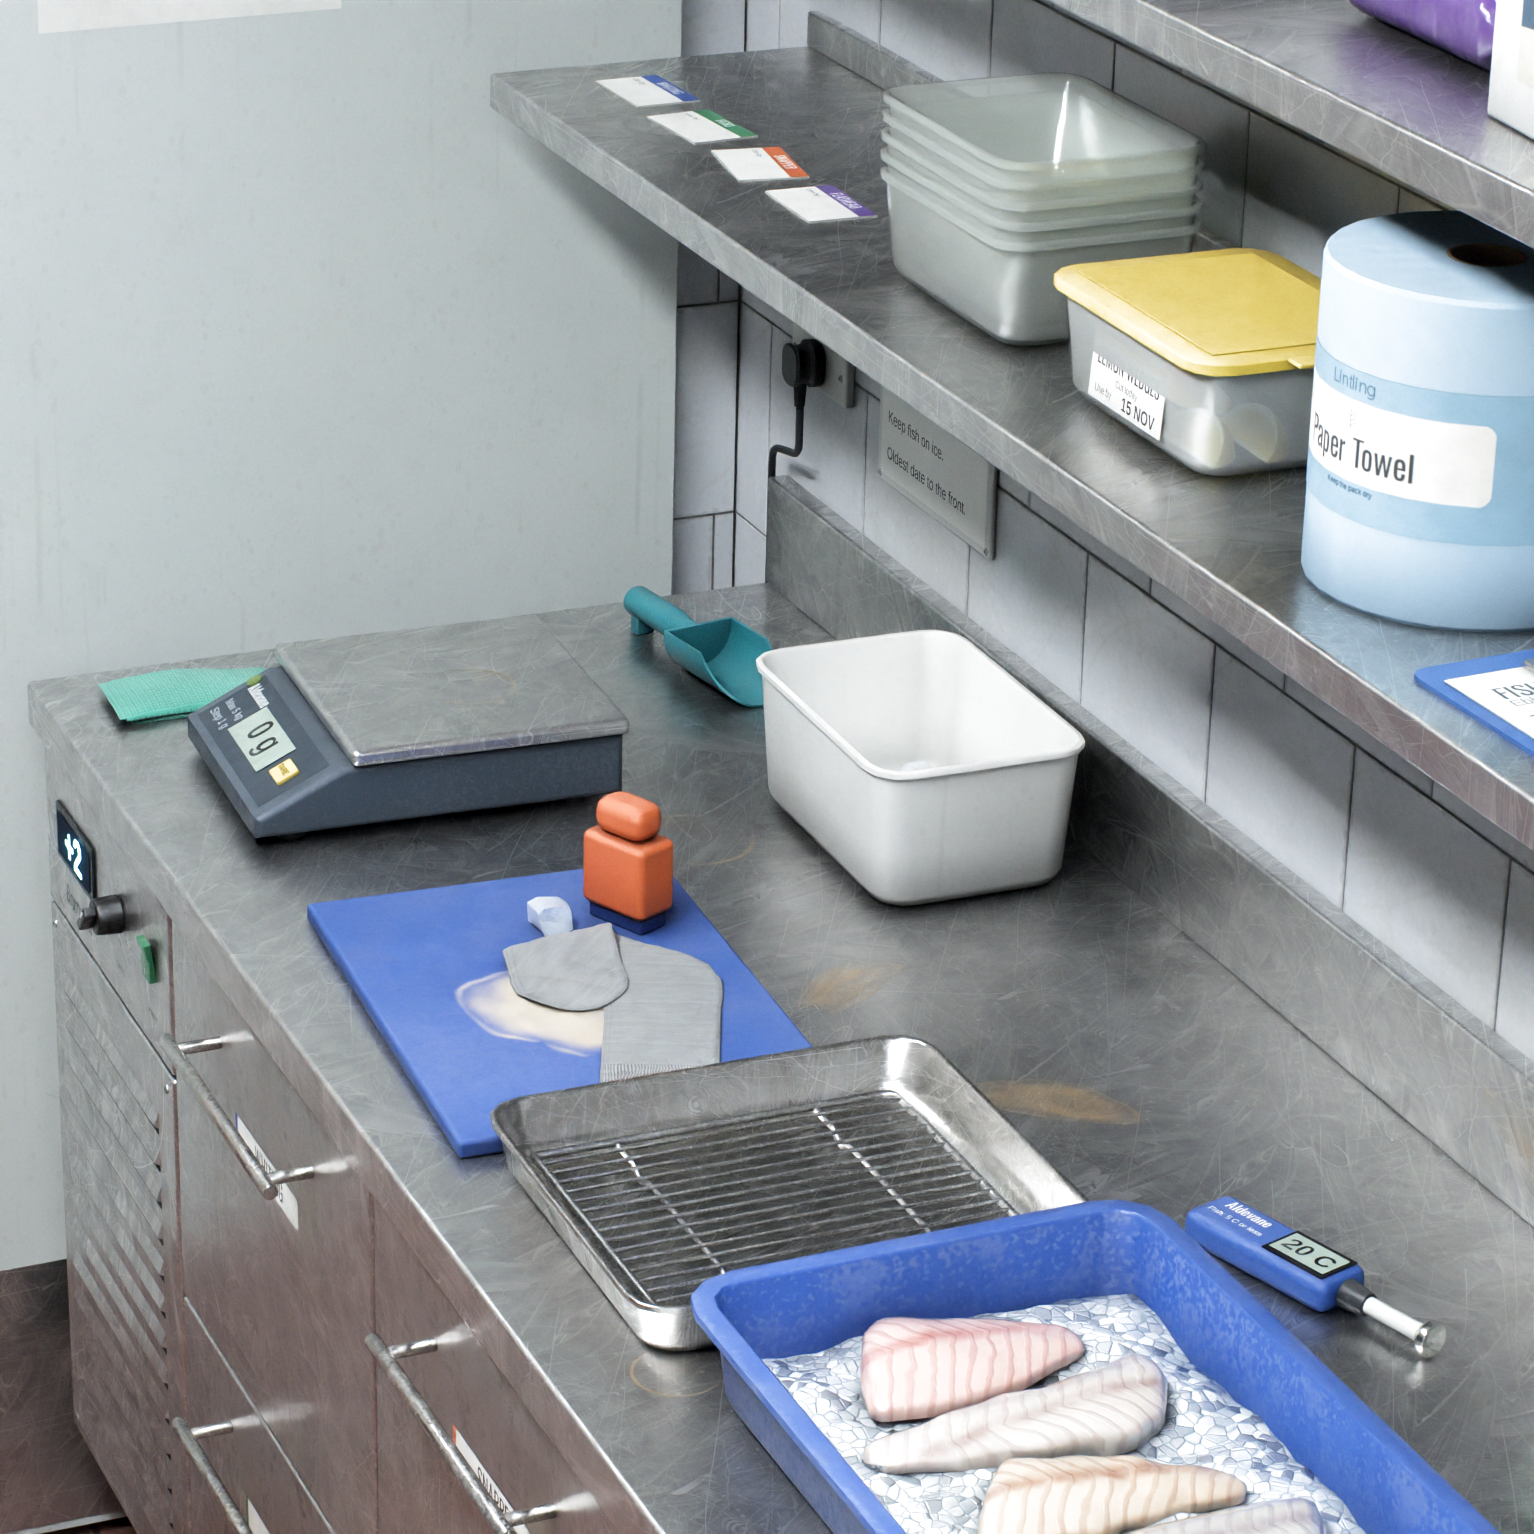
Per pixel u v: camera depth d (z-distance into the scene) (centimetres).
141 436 388.1
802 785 356.0
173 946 354.9
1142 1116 316.3
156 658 396.4
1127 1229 288.3
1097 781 353.5
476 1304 292.7
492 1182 305.2
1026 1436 269.2
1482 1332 290.0
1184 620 341.6
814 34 385.1
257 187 383.9
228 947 337.5
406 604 404.3
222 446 391.4
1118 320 291.3
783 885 350.0
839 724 366.3
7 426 382.8
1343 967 321.6
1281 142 317.9
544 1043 321.2
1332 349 264.7
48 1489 423.4
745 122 363.7
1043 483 291.7
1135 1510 262.9
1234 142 324.1
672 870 337.8
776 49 385.5
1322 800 325.6
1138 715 350.4
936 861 344.9
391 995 327.6
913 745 369.5
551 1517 286.7
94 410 385.4
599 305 401.0
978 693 363.0
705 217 338.8
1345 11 269.2
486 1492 287.8
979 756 363.7
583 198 396.5
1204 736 340.9
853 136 360.6
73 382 383.7
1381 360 261.0
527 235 395.6
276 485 394.9
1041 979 335.9
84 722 376.1
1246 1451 271.5
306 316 390.1
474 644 373.0
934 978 335.6
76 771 372.0
